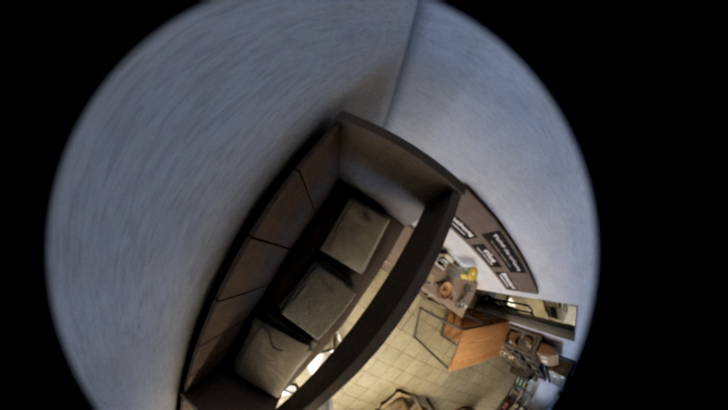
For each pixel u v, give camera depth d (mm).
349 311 396
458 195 175
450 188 181
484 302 1829
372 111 347
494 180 375
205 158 101
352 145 241
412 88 311
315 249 414
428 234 198
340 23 55
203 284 195
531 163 164
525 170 207
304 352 351
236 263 199
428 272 174
